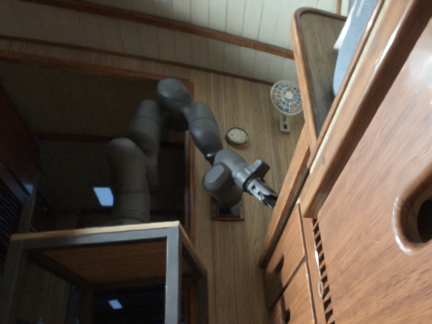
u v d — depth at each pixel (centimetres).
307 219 80.6
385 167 23.7
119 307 476.0
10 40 143.5
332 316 68.0
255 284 135.3
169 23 148.7
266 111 174.8
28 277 230.7
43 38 147.6
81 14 142.1
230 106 168.3
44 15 139.8
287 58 169.0
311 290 80.7
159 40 157.1
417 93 20.2
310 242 78.7
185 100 126.9
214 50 164.7
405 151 21.4
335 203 32.4
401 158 21.9
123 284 119.6
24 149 177.7
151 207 277.2
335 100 35.7
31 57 142.8
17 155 170.7
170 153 225.1
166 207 281.0
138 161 112.3
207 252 134.2
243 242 140.9
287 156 167.2
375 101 26.0
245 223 144.8
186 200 142.7
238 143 157.4
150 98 184.3
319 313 73.5
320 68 51.7
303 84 49.3
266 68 176.1
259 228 146.0
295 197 95.5
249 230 144.1
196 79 168.2
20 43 144.7
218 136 129.9
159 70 163.0
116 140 109.0
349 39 41.7
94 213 266.0
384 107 23.7
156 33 154.3
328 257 34.4
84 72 150.6
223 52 166.1
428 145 19.3
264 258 129.3
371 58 24.3
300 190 91.7
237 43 160.2
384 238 24.0
